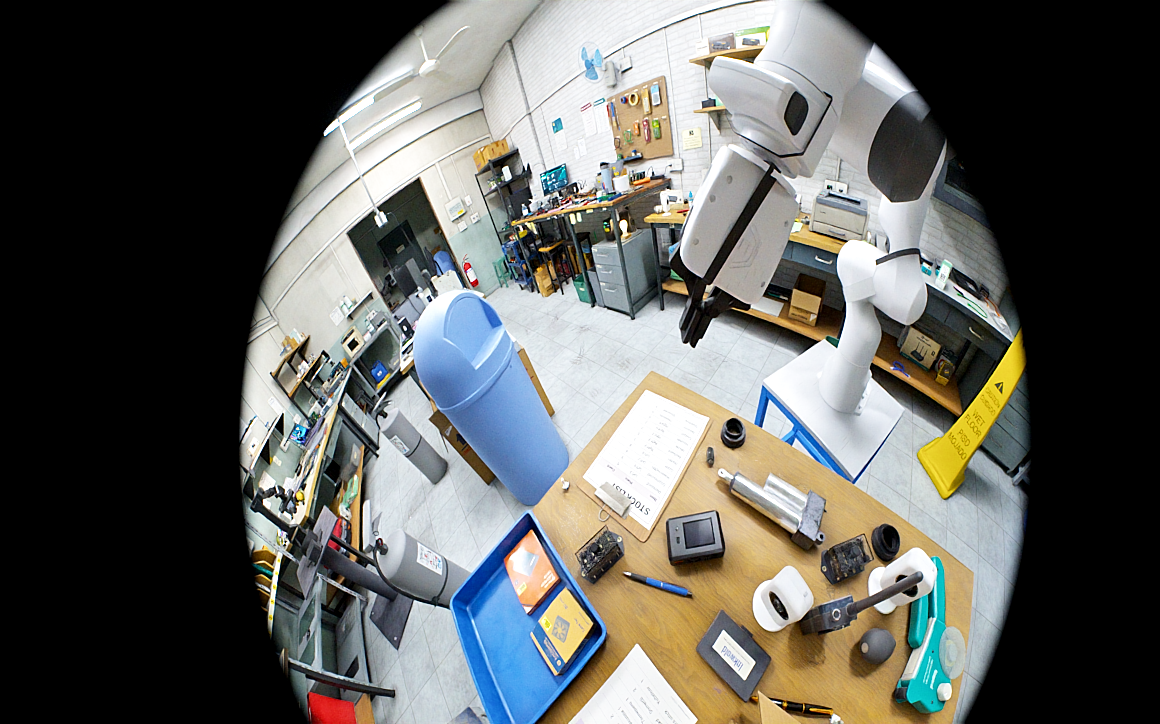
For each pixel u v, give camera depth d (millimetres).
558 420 1860
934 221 792
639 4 1010
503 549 507
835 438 606
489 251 3996
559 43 1523
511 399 1080
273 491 616
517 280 3671
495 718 320
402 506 1759
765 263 208
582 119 2093
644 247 2211
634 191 1795
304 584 657
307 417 1743
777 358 1747
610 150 2192
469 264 3708
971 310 616
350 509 1565
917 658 226
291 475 1252
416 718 865
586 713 345
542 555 495
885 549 345
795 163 146
